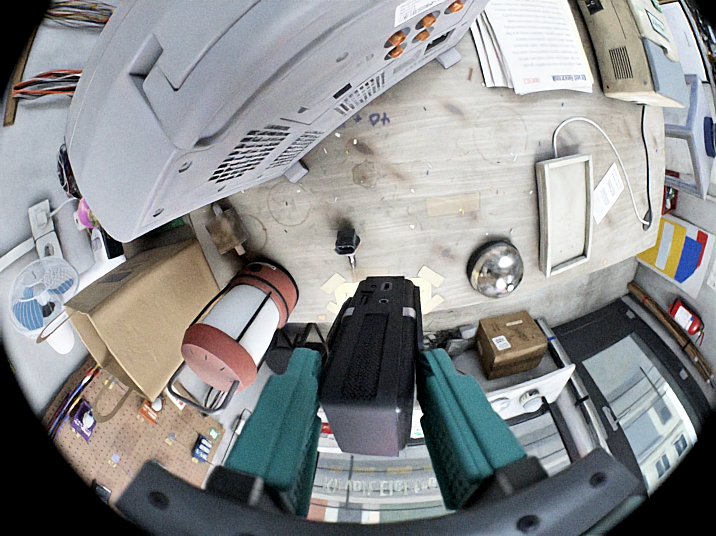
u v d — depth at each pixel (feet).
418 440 3.426
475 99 0.852
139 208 0.256
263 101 0.311
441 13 0.385
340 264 1.101
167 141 0.223
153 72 0.189
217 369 0.576
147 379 0.531
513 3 0.628
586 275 4.499
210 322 0.688
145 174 0.236
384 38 0.379
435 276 1.094
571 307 4.804
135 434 0.876
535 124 0.860
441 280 1.099
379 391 0.248
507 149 0.906
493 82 0.809
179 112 0.209
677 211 2.676
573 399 2.760
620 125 0.794
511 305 4.782
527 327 4.284
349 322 0.406
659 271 3.295
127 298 0.585
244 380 0.624
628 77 0.521
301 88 0.364
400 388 0.259
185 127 0.218
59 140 0.760
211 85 0.201
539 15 0.629
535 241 1.025
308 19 0.192
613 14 0.399
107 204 0.246
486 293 0.974
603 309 4.685
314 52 0.280
